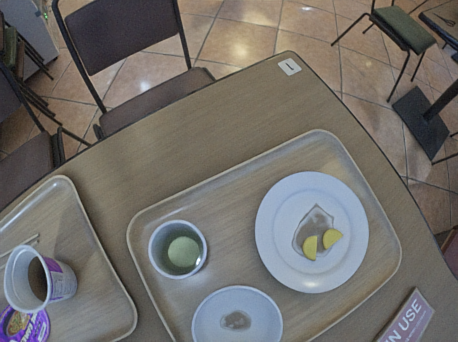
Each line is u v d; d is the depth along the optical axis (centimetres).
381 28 114.8
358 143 45.6
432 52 175.4
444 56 176.4
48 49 132.6
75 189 38.4
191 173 42.2
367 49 160.6
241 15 166.1
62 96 134.8
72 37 54.3
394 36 108.8
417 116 136.0
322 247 36.8
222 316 32.3
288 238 37.4
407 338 29.7
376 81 147.7
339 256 36.3
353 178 42.1
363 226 37.1
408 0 219.5
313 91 50.0
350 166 42.5
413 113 136.7
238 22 162.5
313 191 40.2
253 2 174.1
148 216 38.3
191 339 31.6
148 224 38.2
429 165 125.0
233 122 46.3
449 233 71.0
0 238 34.4
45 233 36.2
